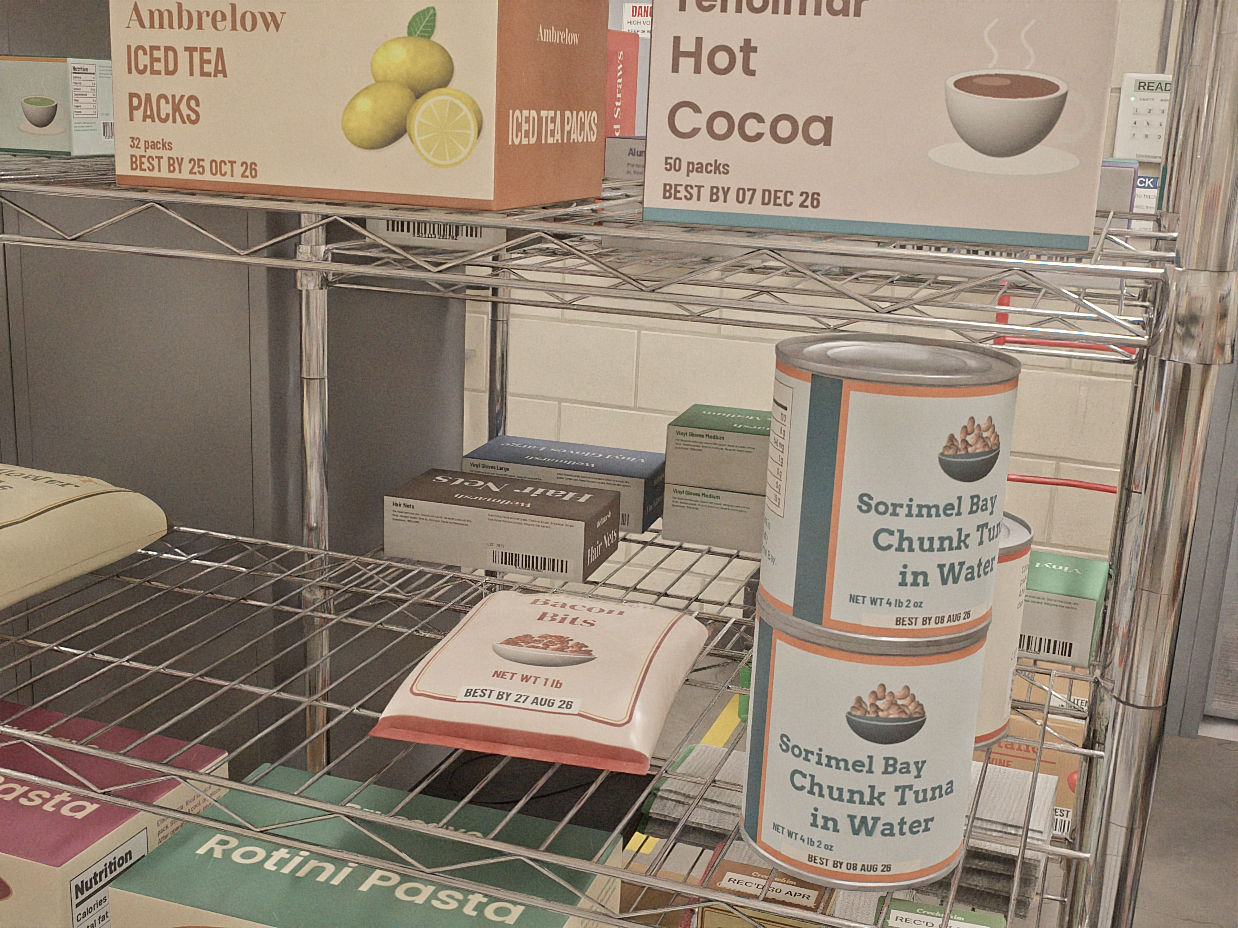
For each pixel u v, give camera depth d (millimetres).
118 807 1053
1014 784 1537
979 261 649
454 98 735
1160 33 2973
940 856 789
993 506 745
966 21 665
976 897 1456
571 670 936
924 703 753
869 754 758
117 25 794
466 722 906
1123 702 664
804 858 784
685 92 706
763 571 790
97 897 1014
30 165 982
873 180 693
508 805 1553
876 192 694
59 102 1078
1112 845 680
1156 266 1001
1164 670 656
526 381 3648
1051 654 1247
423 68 737
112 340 1371
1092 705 1091
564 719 896
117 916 954
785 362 750
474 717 905
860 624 740
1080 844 1119
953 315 3248
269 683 1399
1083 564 1316
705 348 3467
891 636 739
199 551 1392
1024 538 955
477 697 913
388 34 740
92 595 1451
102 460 1408
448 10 726
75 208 1352
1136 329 635
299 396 1375
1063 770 2731
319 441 1329
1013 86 667
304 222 1276
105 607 1449
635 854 1531
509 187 754
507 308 1692
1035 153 671
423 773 1751
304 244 1281
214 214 1301
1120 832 676
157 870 971
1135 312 3114
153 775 1104
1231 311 612
